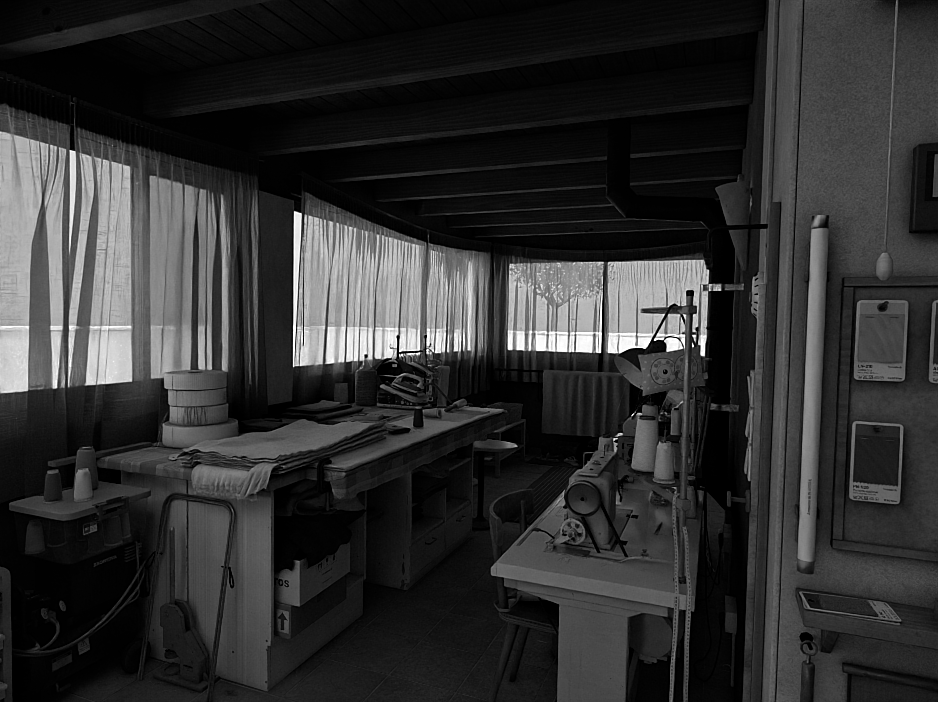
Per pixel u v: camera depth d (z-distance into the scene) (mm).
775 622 1102
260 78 2704
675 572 1651
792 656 1094
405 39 2434
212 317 3351
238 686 2479
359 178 4225
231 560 2493
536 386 7361
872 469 1009
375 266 4963
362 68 2511
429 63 2399
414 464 3000
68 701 2364
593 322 6995
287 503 2687
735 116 3304
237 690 2452
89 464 2452
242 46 2599
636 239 6849
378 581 3460
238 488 2340
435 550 3697
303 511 2788
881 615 974
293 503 2693
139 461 2591
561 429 6960
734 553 2925
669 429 3964
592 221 5830
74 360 2637
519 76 2865
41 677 2232
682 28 2051
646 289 6763
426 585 3461
